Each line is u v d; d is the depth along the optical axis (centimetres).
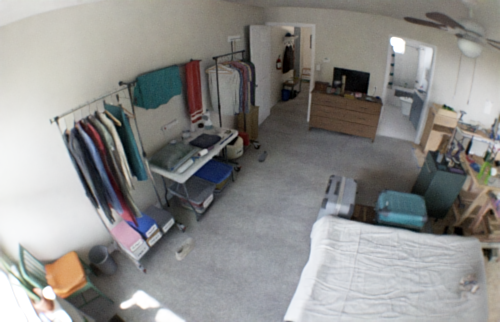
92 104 154.9
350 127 394.8
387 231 136.2
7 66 71.2
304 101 598.8
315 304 94.9
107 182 129.9
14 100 83.5
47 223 114.2
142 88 185.1
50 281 87.1
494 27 81.3
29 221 96.2
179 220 238.9
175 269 178.3
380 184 282.3
